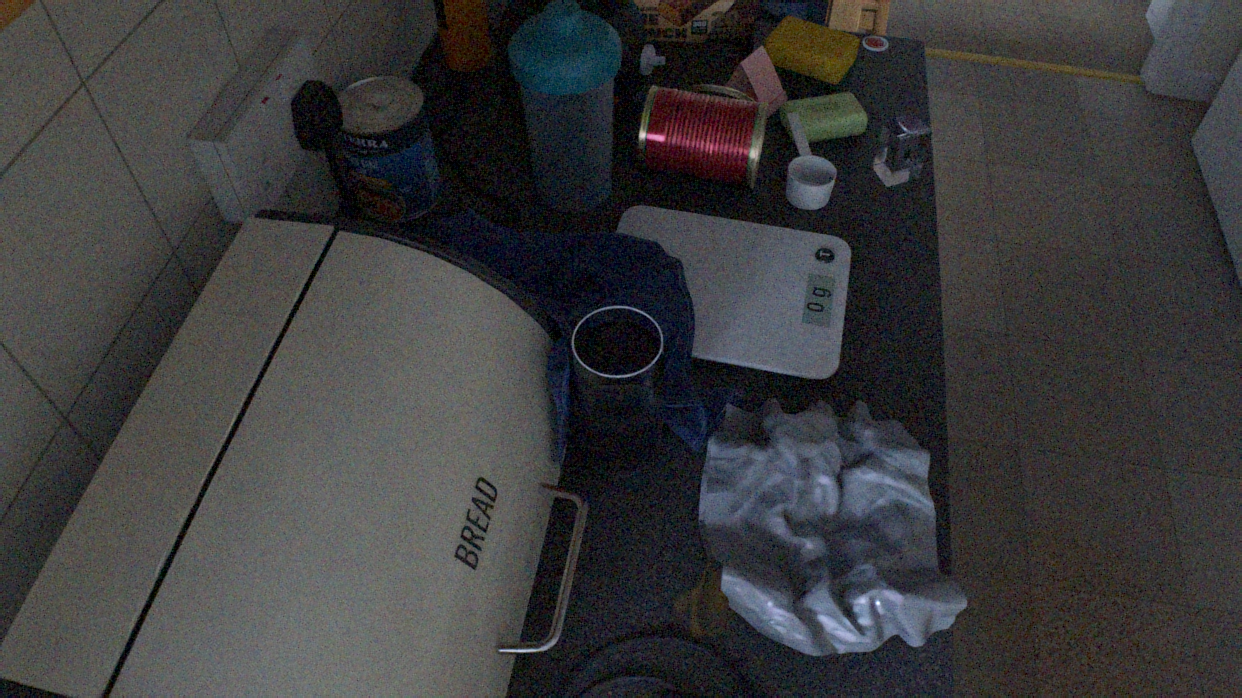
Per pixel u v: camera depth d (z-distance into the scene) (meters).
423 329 0.590
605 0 0.876
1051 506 1.664
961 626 1.525
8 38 0.460
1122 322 1.944
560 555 0.653
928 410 0.725
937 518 0.663
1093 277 2.031
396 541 0.513
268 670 0.444
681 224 0.841
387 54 0.959
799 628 0.585
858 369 0.753
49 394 0.535
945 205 2.191
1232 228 2.009
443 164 0.932
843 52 0.977
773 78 0.969
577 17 0.739
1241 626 1.497
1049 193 2.214
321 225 0.620
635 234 0.834
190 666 0.433
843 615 0.589
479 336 0.614
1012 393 1.831
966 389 1.841
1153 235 2.115
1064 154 2.310
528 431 0.627
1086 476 1.702
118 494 0.488
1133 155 2.306
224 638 0.445
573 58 0.737
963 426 1.784
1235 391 1.817
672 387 0.729
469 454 0.572
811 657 0.601
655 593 0.633
